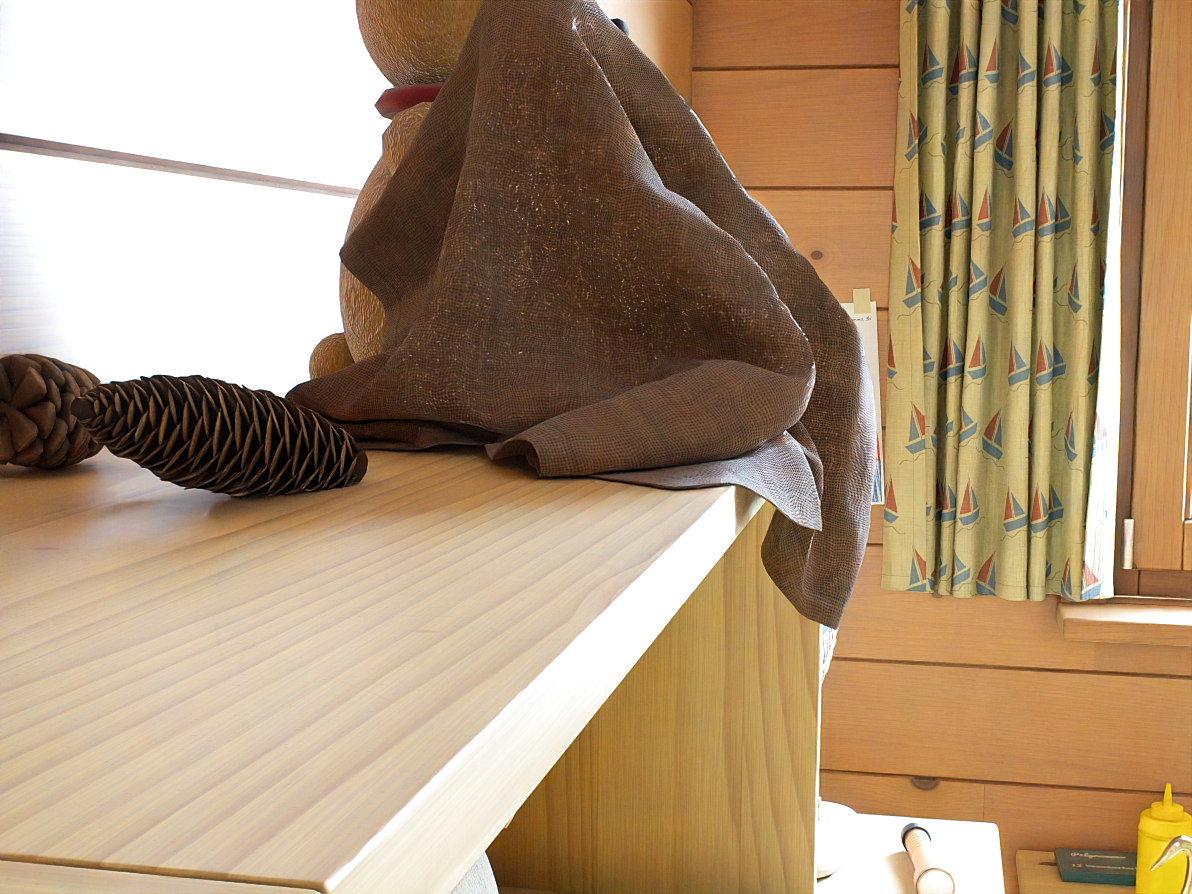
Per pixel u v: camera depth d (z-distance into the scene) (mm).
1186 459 2341
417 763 214
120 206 742
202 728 230
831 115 2363
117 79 736
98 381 537
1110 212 2166
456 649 281
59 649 277
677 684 949
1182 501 2343
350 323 756
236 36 858
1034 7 2189
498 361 592
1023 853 2370
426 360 583
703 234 583
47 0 676
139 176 759
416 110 714
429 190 648
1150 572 2381
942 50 2220
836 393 663
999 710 2398
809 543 629
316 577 346
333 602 320
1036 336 2219
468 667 268
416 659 273
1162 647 2342
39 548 380
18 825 188
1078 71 2187
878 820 1780
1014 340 2217
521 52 610
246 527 414
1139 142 2326
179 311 803
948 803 2427
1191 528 2344
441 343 583
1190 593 2373
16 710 238
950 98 2285
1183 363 2324
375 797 200
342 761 215
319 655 275
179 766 212
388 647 282
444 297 585
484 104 606
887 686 2428
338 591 331
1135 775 2367
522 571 356
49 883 170
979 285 2216
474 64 631
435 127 640
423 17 724
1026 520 2228
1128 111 2324
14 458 510
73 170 701
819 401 664
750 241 644
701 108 2400
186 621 301
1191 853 1984
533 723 258
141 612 309
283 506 453
